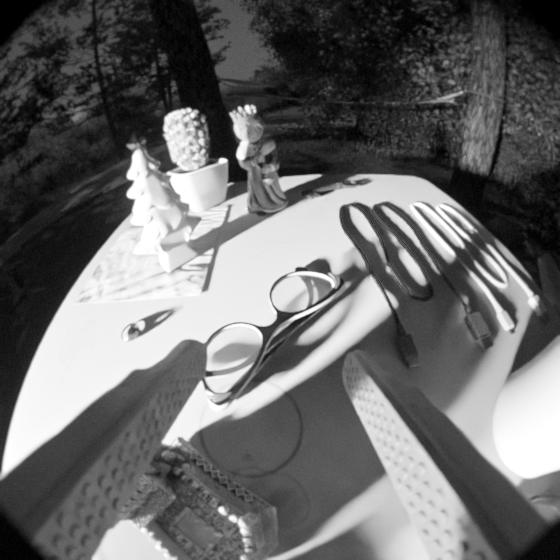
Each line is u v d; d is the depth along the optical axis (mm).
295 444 105
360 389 72
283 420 116
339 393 125
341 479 88
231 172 2525
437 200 312
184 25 1183
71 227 2377
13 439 69
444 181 2338
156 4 876
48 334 165
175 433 110
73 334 166
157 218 185
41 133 8099
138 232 299
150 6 899
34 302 1249
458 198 1878
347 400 121
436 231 244
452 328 146
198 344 87
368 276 196
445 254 211
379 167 2638
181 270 220
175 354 74
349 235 238
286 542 62
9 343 902
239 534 52
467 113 1338
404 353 134
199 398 128
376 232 240
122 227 326
